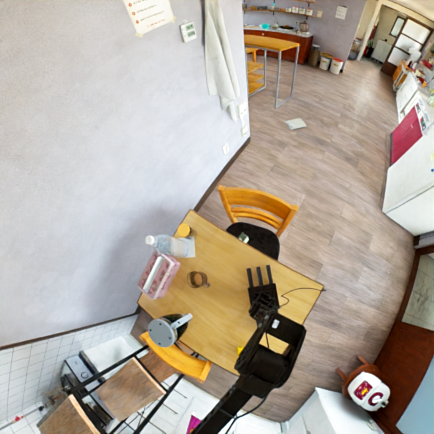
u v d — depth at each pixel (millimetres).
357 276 1428
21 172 191
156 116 682
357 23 1590
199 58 650
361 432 401
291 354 214
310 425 613
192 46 554
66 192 394
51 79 164
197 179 1398
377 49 3204
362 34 3157
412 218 1326
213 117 1123
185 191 1318
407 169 1299
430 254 1359
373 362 1055
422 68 1919
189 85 737
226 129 1378
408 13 1303
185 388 934
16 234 205
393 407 497
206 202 1712
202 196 1621
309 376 1077
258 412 913
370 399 576
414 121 1339
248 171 1827
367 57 3775
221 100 1046
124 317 1047
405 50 2222
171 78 604
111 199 660
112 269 812
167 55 488
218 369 1125
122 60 338
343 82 2673
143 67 437
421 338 770
